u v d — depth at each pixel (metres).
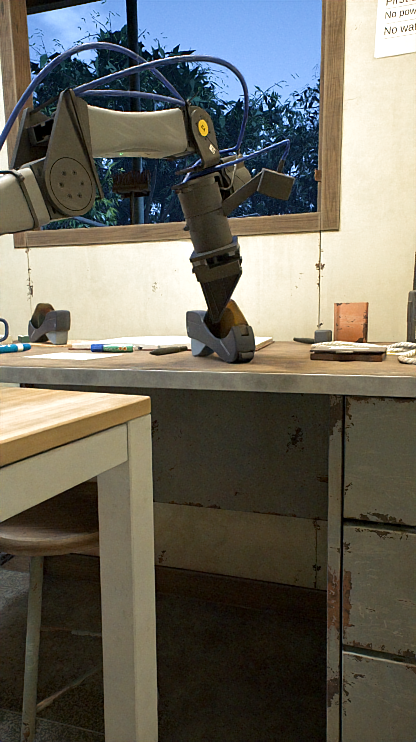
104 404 0.426
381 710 0.728
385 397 0.677
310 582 1.391
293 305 1.317
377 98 1.205
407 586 0.697
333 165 1.246
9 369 0.811
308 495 1.317
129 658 0.463
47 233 1.500
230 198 0.753
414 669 0.707
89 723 1.060
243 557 1.441
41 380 0.796
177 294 1.407
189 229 0.773
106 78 0.538
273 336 1.342
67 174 0.546
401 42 1.177
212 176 0.758
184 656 1.251
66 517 0.944
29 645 0.890
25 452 0.327
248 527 1.426
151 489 0.473
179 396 1.392
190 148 0.704
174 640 1.311
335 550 0.722
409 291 1.116
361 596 0.717
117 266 1.451
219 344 0.809
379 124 1.210
